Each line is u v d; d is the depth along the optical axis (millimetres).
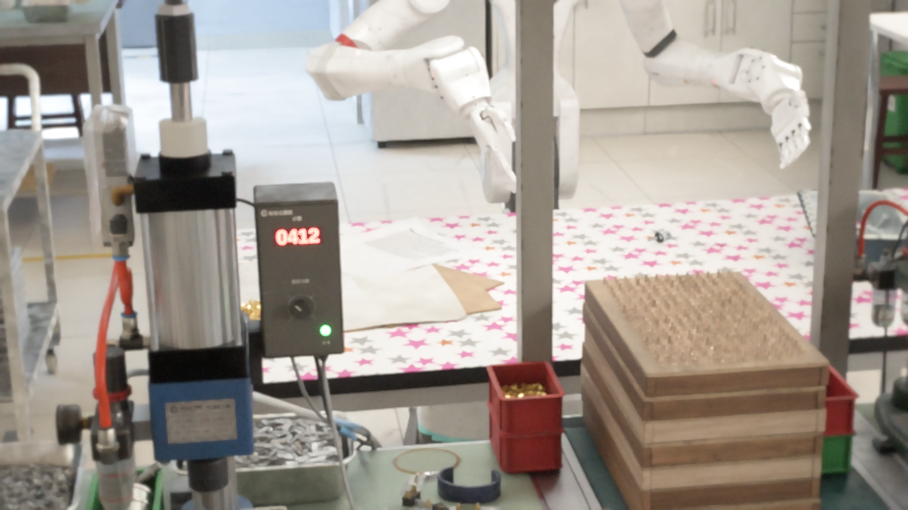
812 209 2915
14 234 5838
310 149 7037
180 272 1553
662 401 1882
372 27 3248
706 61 3390
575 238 3038
